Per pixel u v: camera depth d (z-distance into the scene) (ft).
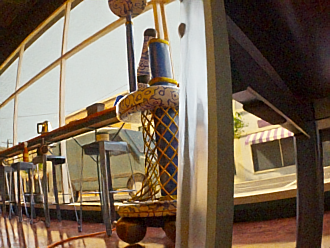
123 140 26.125
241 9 0.513
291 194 5.575
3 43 18.867
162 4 8.753
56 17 14.268
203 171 0.246
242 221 6.141
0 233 5.913
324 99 1.190
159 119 4.833
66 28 12.510
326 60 0.759
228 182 0.227
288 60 0.758
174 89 4.940
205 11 0.274
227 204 0.222
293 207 5.452
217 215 0.218
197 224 0.248
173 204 4.567
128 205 4.872
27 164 10.032
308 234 1.153
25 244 4.798
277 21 0.543
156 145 4.775
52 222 9.255
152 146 28.065
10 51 17.159
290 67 0.824
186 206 0.319
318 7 0.476
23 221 9.262
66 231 6.979
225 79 0.250
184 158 0.336
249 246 3.709
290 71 0.871
